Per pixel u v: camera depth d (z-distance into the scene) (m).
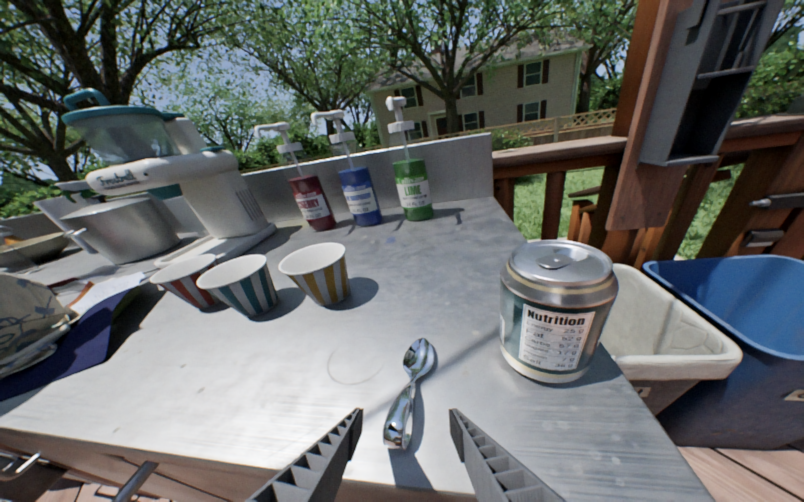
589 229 1.577
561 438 0.153
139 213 0.633
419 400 0.191
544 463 0.143
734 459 0.664
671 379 0.462
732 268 0.672
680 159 0.507
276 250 0.548
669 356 0.444
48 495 0.856
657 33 0.455
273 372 0.239
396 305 0.304
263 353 0.264
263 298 0.322
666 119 0.490
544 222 0.767
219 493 0.437
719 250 0.761
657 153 0.524
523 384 0.189
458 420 0.130
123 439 0.198
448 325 0.259
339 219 0.689
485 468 0.085
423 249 0.432
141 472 0.293
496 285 0.307
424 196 0.535
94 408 0.231
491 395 0.185
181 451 0.182
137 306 0.412
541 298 0.138
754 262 0.654
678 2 0.425
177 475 0.352
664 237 0.776
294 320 0.309
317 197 0.574
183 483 0.413
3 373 0.280
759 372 0.453
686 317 0.526
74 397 0.248
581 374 0.173
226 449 0.179
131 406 0.227
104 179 0.426
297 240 0.586
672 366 0.440
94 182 0.432
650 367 0.449
